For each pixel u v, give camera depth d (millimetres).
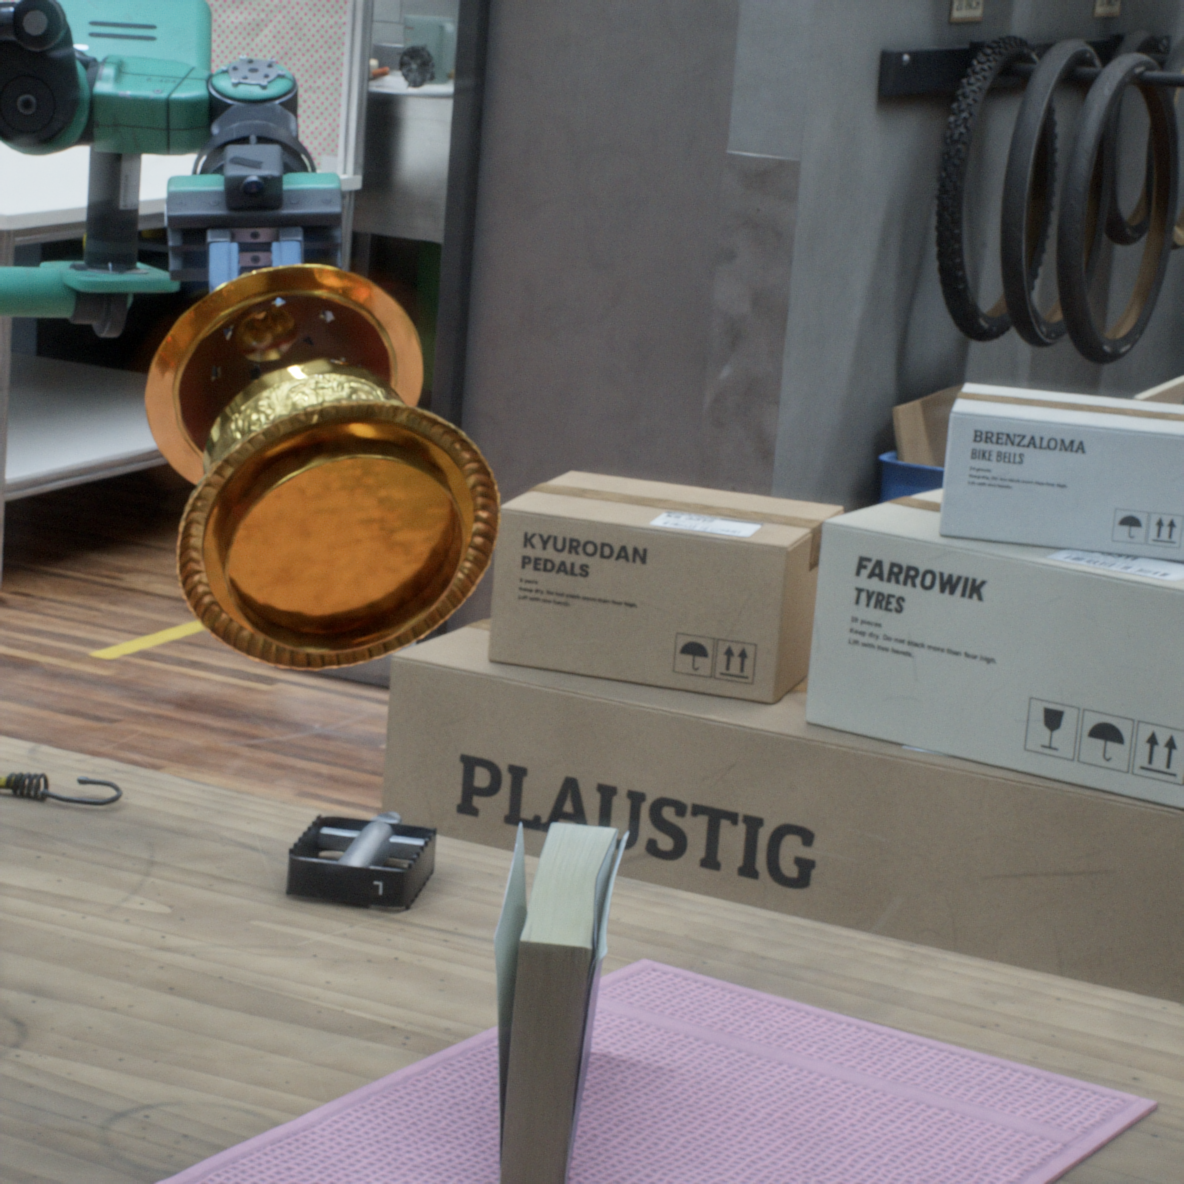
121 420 6831
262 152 1468
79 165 6935
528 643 3351
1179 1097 1597
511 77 5435
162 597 6311
